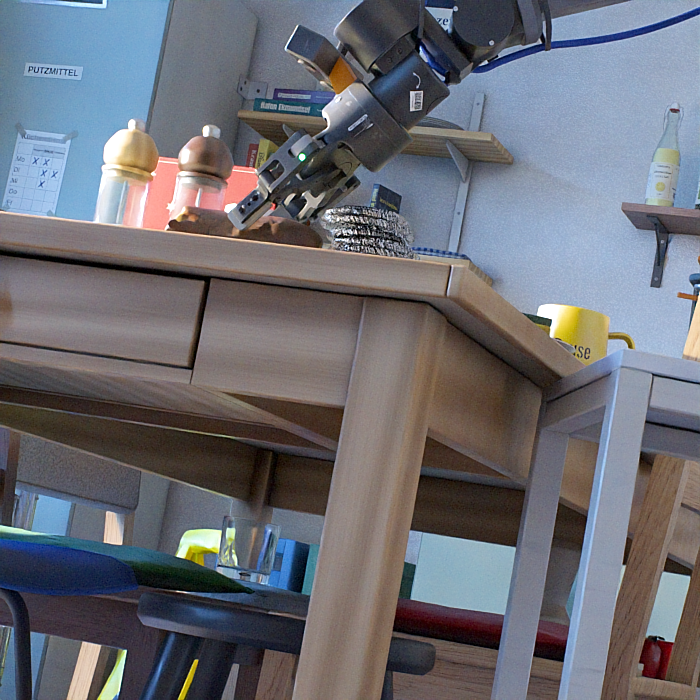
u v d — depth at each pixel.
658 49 5.277
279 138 5.514
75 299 1.767
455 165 5.395
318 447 2.147
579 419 1.834
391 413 1.653
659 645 3.028
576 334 2.266
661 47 5.275
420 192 5.412
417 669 1.967
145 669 2.343
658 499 2.317
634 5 5.319
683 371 1.668
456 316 1.713
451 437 1.789
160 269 1.751
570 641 1.649
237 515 3.482
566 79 5.341
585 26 5.351
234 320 1.720
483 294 1.674
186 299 1.733
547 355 1.887
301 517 5.353
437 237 5.374
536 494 1.957
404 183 5.431
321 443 2.063
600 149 5.277
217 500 5.435
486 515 3.372
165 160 2.258
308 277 1.660
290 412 1.894
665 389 1.666
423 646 1.971
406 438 1.649
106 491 3.294
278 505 3.489
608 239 5.227
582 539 3.314
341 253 1.654
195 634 1.920
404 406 1.651
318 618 1.642
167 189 2.252
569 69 5.343
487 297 1.686
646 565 2.308
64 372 1.987
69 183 5.120
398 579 1.673
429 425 1.727
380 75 1.863
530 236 5.294
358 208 1.863
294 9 5.625
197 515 5.446
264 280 1.708
